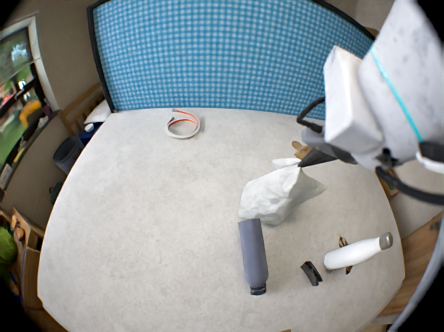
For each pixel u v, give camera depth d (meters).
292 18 0.458
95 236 0.338
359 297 0.158
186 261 0.343
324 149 0.159
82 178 0.490
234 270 0.330
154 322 0.188
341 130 0.070
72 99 1.067
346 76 0.067
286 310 0.221
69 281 0.177
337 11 0.323
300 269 0.313
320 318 0.164
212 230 0.415
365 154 0.077
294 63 0.652
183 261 0.342
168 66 0.693
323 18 0.405
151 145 0.656
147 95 0.821
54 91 0.755
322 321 0.152
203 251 0.368
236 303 0.257
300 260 0.334
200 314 0.229
